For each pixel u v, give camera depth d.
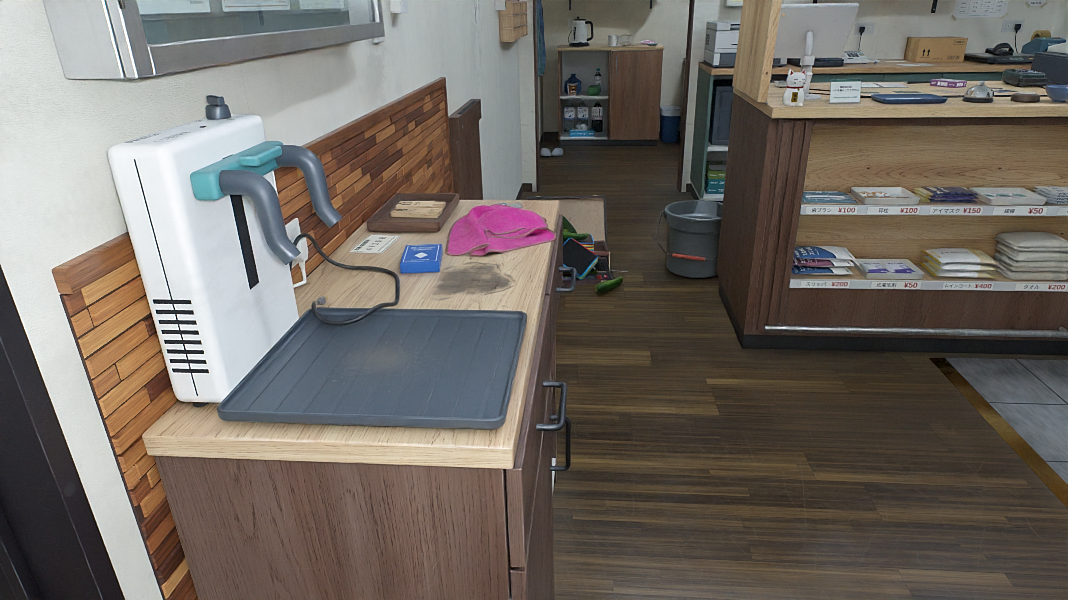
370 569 0.774
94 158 0.671
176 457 0.729
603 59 6.131
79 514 0.653
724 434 2.026
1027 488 1.780
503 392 0.760
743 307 2.456
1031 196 2.258
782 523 1.680
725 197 2.825
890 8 4.016
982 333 2.313
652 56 5.675
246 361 0.789
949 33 4.045
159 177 0.646
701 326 2.696
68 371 0.642
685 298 2.950
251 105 0.975
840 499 1.755
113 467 0.704
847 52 3.996
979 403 2.147
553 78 6.253
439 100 2.114
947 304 2.339
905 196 2.309
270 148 0.743
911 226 2.409
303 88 1.147
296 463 0.719
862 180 2.357
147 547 0.756
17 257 0.583
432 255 1.153
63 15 0.607
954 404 2.150
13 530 0.655
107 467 0.695
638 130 5.934
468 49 2.619
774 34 2.070
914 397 2.192
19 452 0.613
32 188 0.597
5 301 0.567
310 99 1.176
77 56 0.621
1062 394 2.184
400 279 1.107
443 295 1.043
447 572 0.766
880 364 2.391
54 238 0.622
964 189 2.266
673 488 1.807
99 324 0.676
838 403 2.168
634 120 5.902
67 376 0.640
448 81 2.273
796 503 1.745
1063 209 2.172
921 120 2.100
